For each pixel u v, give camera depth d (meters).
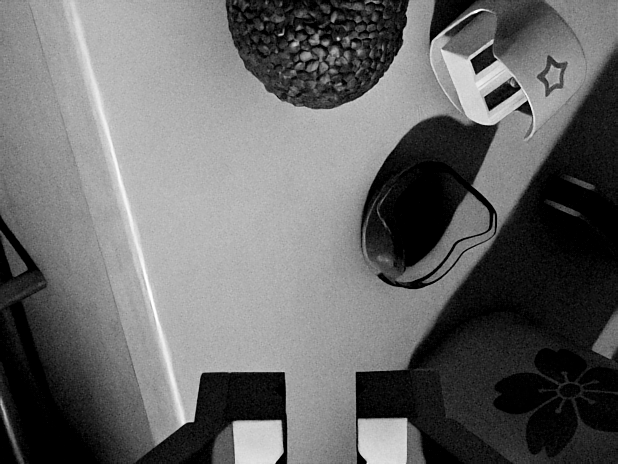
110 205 0.466
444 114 0.539
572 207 0.580
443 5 0.519
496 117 0.521
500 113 0.521
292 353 0.530
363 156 0.519
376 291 0.548
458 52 0.505
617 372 0.552
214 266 0.491
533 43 0.491
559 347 0.568
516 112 0.565
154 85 0.450
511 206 0.583
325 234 0.520
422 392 0.237
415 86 0.524
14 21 0.495
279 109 0.486
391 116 0.521
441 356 0.575
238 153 0.481
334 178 0.513
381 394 0.237
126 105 0.446
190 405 0.506
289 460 0.549
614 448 0.513
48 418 0.684
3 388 0.601
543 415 0.535
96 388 0.607
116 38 0.435
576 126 0.592
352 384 0.557
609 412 0.526
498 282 0.594
